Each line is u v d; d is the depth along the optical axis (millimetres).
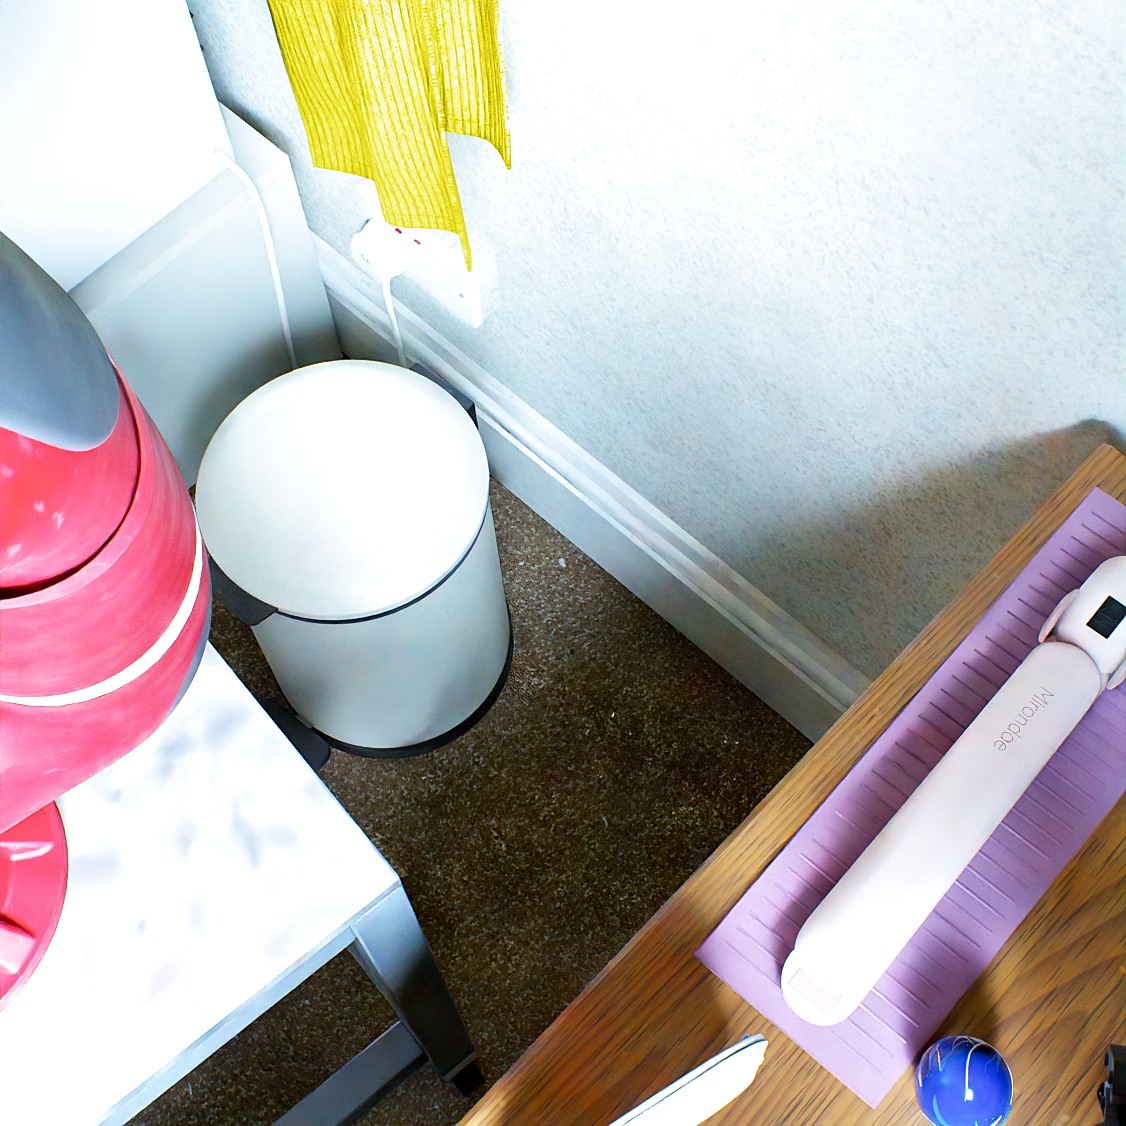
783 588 1512
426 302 1663
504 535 1785
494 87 1129
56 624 452
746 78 1016
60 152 1380
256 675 1724
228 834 986
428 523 1381
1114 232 875
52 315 333
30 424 313
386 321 1733
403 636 1435
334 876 972
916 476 1200
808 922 751
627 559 1690
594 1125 796
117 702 620
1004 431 1078
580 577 1759
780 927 831
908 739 872
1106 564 871
